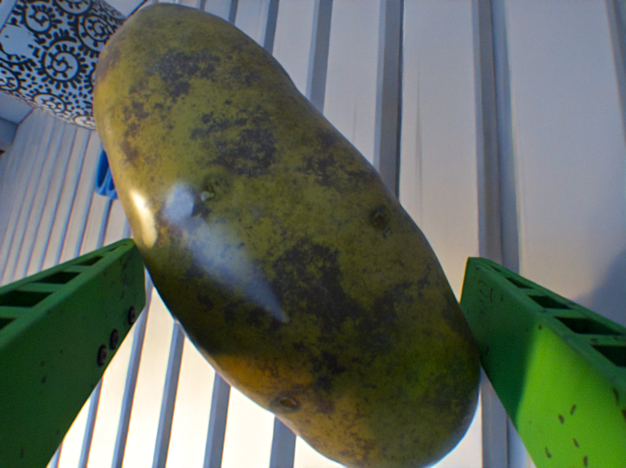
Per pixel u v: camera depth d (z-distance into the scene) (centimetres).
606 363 5.6
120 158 8.2
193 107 7.8
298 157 7.8
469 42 14.2
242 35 9.0
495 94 14.5
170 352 20.7
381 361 7.4
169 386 20.3
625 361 6.3
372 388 7.4
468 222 12.6
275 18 23.5
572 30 12.1
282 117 8.0
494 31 15.2
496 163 13.6
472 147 13.2
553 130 11.7
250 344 7.5
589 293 10.2
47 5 22.3
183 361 19.8
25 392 5.6
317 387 7.5
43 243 37.1
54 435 6.3
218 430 17.7
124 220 27.7
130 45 8.5
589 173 10.9
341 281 7.5
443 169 13.6
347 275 7.5
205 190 7.5
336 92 17.8
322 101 19.5
